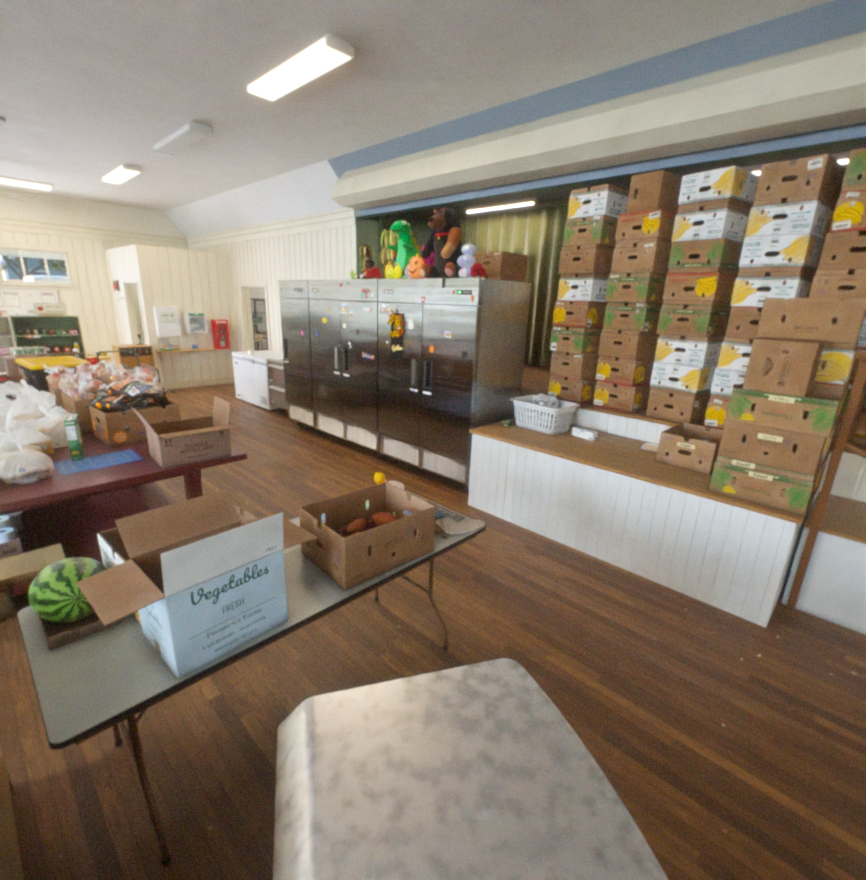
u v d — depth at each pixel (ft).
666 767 6.445
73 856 5.170
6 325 23.590
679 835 5.616
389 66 11.756
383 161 18.138
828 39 9.132
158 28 10.425
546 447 12.419
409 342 15.440
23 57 11.955
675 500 10.166
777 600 10.313
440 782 2.960
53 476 9.200
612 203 13.265
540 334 22.818
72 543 10.538
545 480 12.422
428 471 17.333
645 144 11.343
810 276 11.180
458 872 2.496
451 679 3.772
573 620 9.391
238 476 16.169
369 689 3.644
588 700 7.492
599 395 14.401
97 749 6.382
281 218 25.697
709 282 11.644
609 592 10.364
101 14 9.971
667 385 12.874
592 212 13.444
